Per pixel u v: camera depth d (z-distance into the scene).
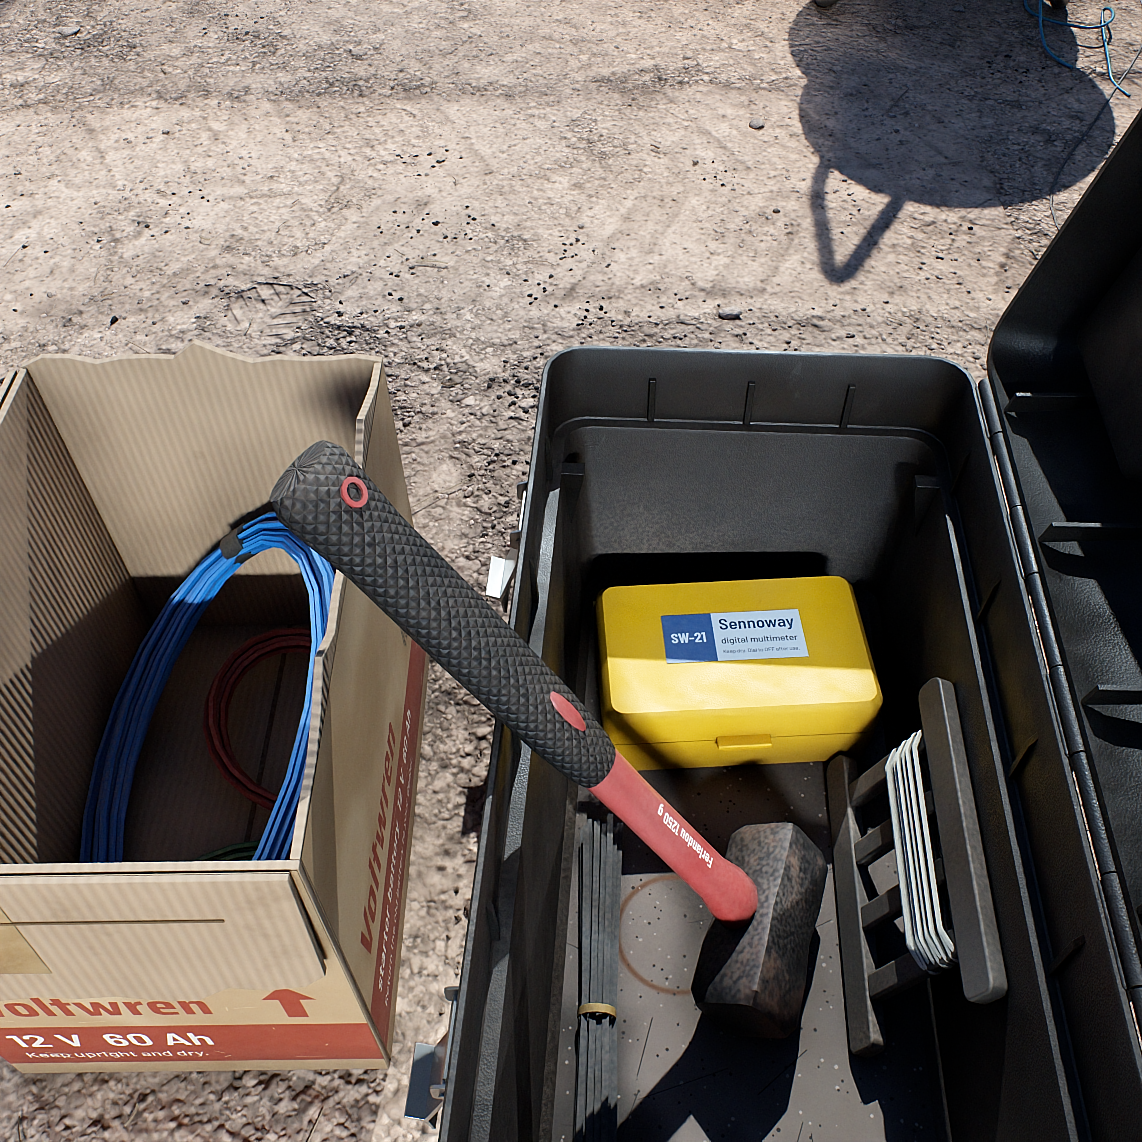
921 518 0.687
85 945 0.441
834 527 0.744
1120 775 0.470
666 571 0.781
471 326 0.992
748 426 0.703
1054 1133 0.448
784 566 0.770
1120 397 0.558
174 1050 0.563
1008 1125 0.490
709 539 0.759
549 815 0.605
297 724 0.717
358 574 0.440
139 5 1.430
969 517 0.632
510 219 1.099
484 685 0.474
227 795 0.685
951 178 1.132
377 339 0.982
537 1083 0.552
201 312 1.012
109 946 0.442
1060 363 0.637
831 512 0.736
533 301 1.013
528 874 0.537
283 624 0.770
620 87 1.268
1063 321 0.627
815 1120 0.562
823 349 0.962
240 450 0.645
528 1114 0.526
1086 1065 0.444
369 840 0.541
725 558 0.769
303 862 0.416
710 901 0.566
